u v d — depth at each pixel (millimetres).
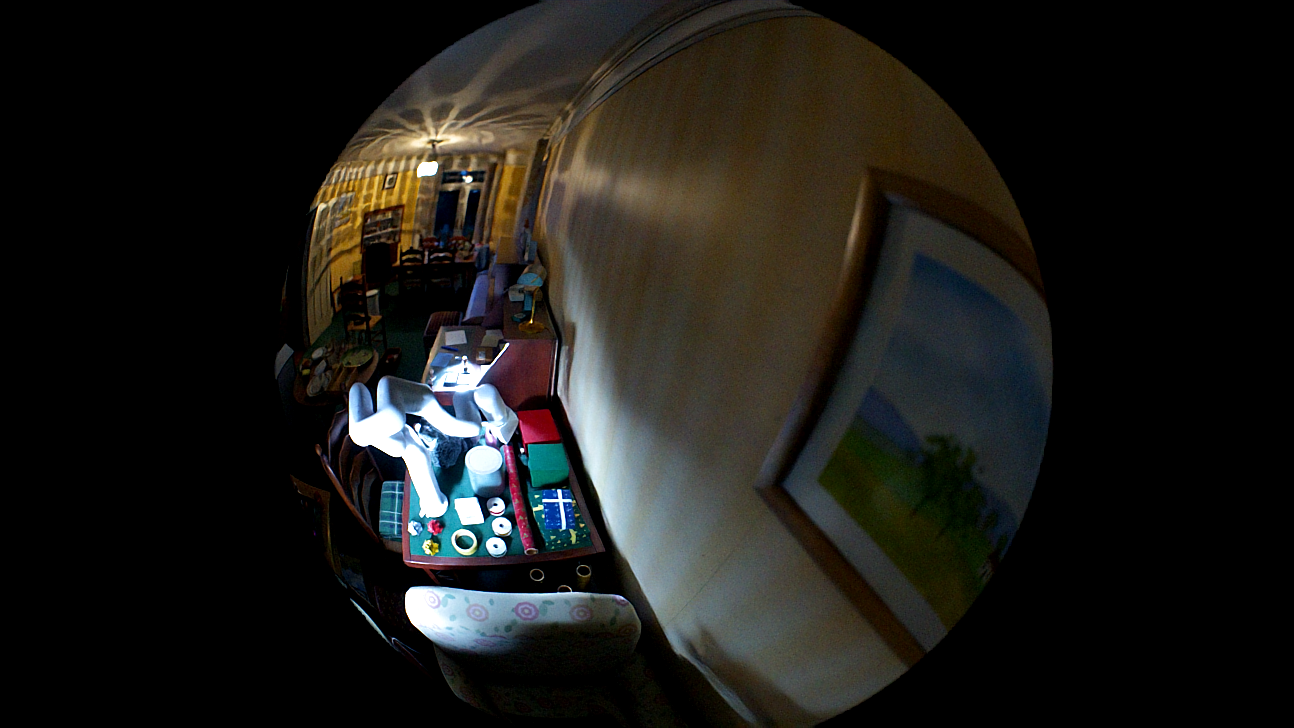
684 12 462
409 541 695
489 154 4914
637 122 807
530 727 265
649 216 735
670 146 639
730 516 500
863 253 263
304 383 863
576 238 1370
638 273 789
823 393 331
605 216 1022
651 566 768
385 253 3035
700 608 564
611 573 1086
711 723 450
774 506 394
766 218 417
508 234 5512
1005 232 99
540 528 932
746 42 350
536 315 1725
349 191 2060
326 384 984
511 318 1617
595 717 461
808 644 306
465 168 4914
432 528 776
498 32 445
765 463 411
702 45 474
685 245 604
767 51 319
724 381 518
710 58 461
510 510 1010
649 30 668
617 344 914
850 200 292
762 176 412
